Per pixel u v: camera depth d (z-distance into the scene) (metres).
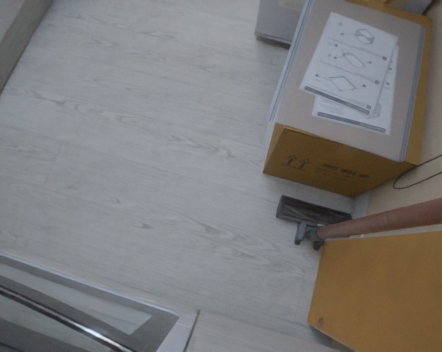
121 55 1.233
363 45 0.797
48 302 0.325
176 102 1.176
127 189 1.080
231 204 1.070
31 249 1.019
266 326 0.963
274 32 1.168
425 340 0.500
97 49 1.240
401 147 0.720
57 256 1.014
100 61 1.224
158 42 1.251
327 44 0.798
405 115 0.745
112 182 1.086
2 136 1.131
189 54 1.236
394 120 0.740
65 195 1.071
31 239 1.029
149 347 0.414
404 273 0.604
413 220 0.435
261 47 1.250
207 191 1.081
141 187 1.083
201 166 1.106
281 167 0.992
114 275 1.000
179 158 1.114
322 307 0.893
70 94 1.182
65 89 1.188
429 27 0.822
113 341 0.304
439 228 0.608
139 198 1.072
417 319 0.532
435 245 0.547
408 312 0.559
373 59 0.785
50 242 1.026
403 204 0.771
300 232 0.991
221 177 1.096
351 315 0.737
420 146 0.722
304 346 0.720
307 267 1.015
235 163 1.111
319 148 0.779
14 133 1.134
